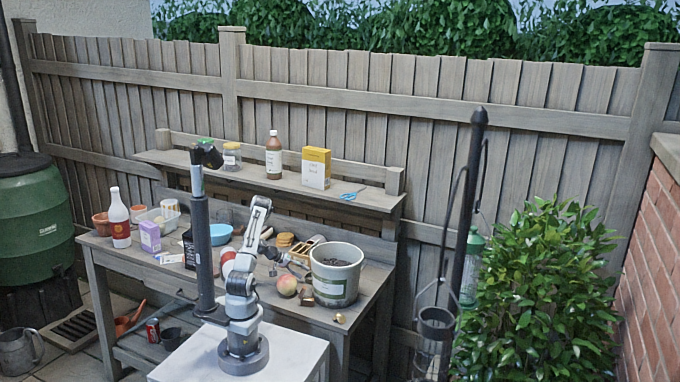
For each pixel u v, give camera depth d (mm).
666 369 1018
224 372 1413
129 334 2395
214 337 1569
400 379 2277
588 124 1547
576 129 1568
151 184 2703
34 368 2461
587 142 1588
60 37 2658
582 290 1526
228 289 1347
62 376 2413
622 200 1570
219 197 2476
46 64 2755
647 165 1505
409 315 2141
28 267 2578
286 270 1886
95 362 2519
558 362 1680
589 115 1538
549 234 1298
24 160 2566
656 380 1065
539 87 1603
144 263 1924
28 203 2484
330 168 1912
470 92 1719
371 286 1790
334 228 2039
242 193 2353
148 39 2368
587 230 1434
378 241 1950
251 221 1472
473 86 1706
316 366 1481
